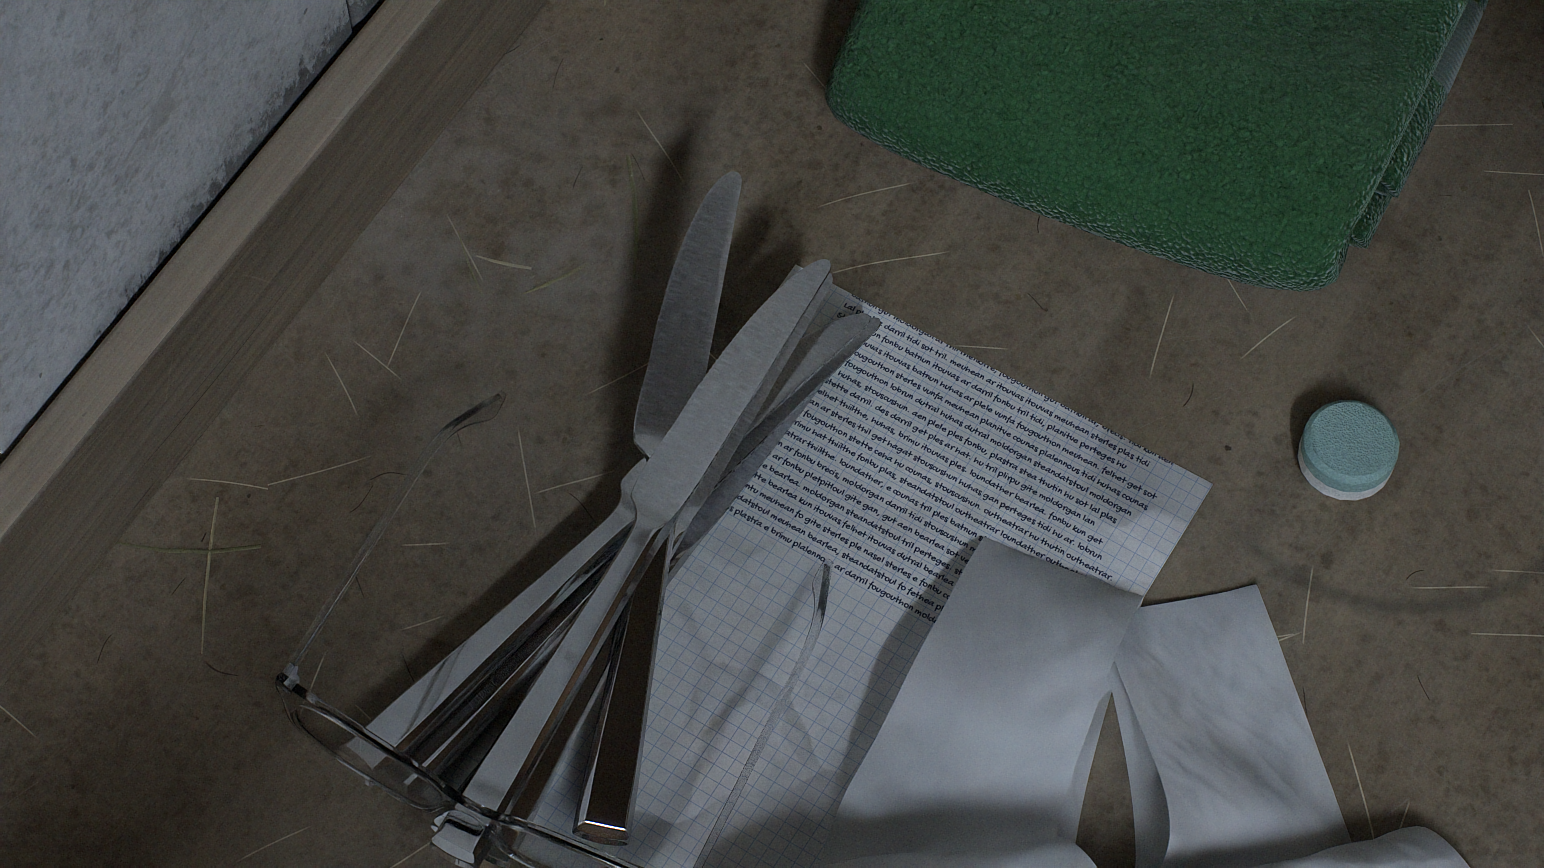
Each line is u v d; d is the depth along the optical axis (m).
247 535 0.981
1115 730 0.948
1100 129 1.016
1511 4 1.092
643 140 1.060
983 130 1.027
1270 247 1.001
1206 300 1.027
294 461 0.995
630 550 0.932
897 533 0.981
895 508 0.985
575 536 0.981
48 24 0.827
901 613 0.966
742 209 1.045
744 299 1.027
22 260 0.877
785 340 0.956
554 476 0.992
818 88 1.071
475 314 1.023
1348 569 0.976
